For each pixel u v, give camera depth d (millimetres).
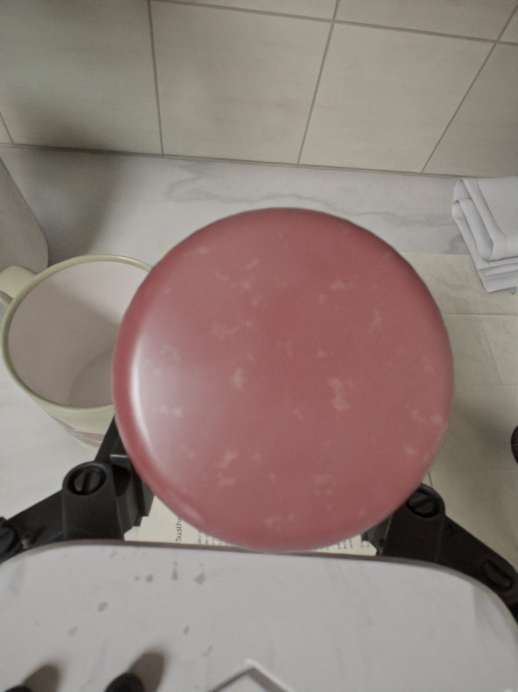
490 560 103
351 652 70
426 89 421
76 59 376
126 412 72
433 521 107
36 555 80
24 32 355
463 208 428
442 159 499
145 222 426
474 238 417
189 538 304
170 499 72
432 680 68
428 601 78
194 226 432
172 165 466
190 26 359
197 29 361
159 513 309
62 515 107
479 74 410
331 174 494
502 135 474
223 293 74
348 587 78
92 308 300
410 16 362
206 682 65
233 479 72
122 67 385
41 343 275
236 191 461
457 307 432
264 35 368
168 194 446
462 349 409
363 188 491
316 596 76
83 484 110
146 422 72
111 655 67
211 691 65
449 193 507
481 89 424
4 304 299
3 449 314
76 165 447
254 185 469
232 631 71
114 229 417
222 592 76
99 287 283
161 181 453
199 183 459
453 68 404
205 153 472
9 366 221
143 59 380
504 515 343
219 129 447
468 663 70
